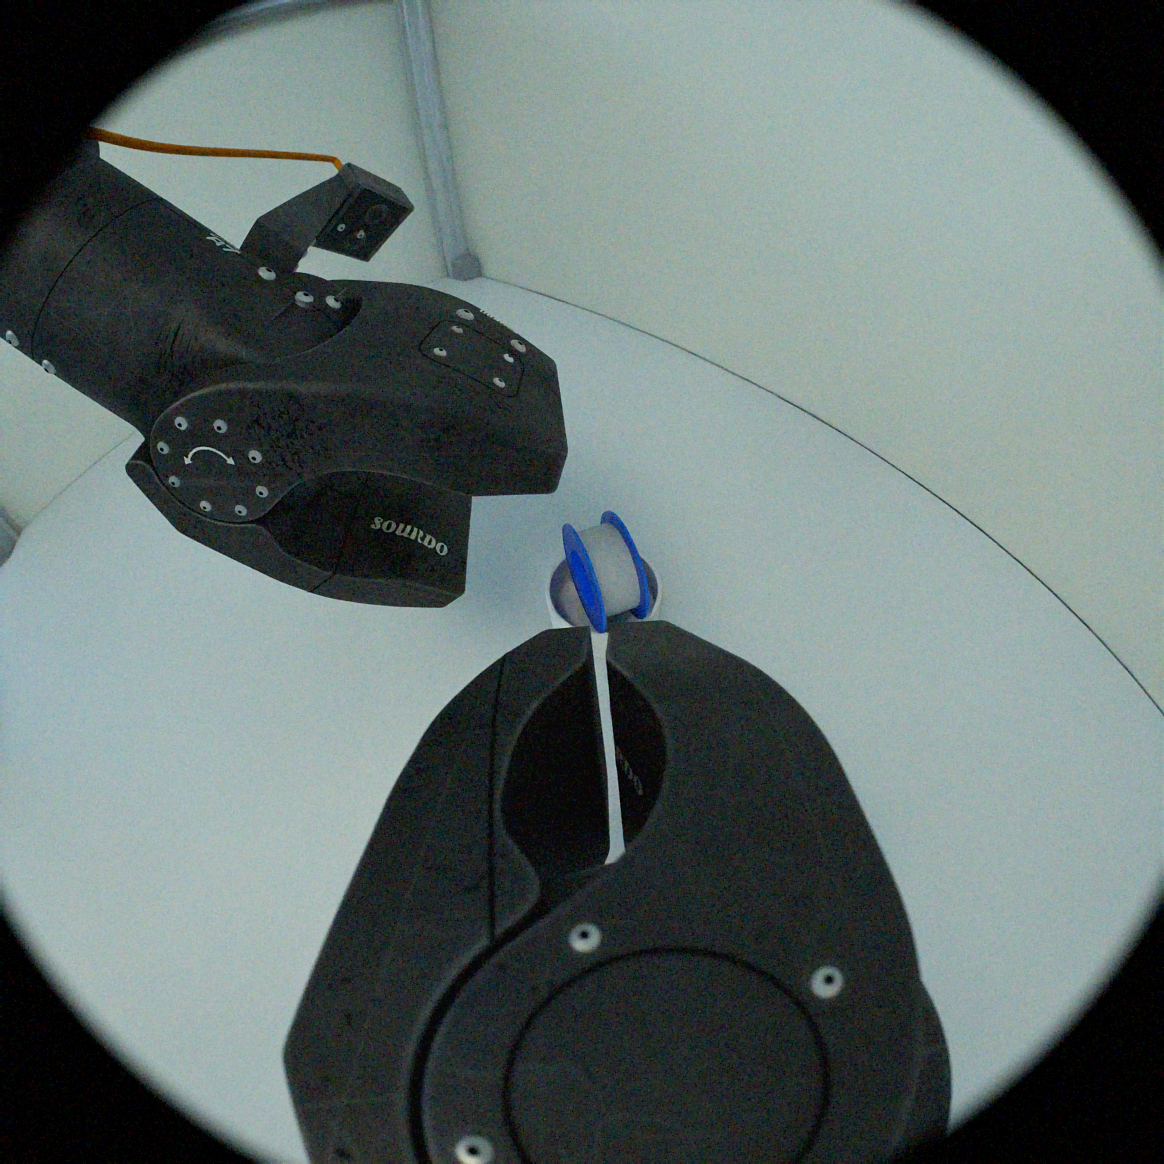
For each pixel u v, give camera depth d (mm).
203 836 167
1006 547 247
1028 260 138
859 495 287
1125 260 83
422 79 391
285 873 161
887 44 104
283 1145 68
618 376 398
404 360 100
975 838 145
